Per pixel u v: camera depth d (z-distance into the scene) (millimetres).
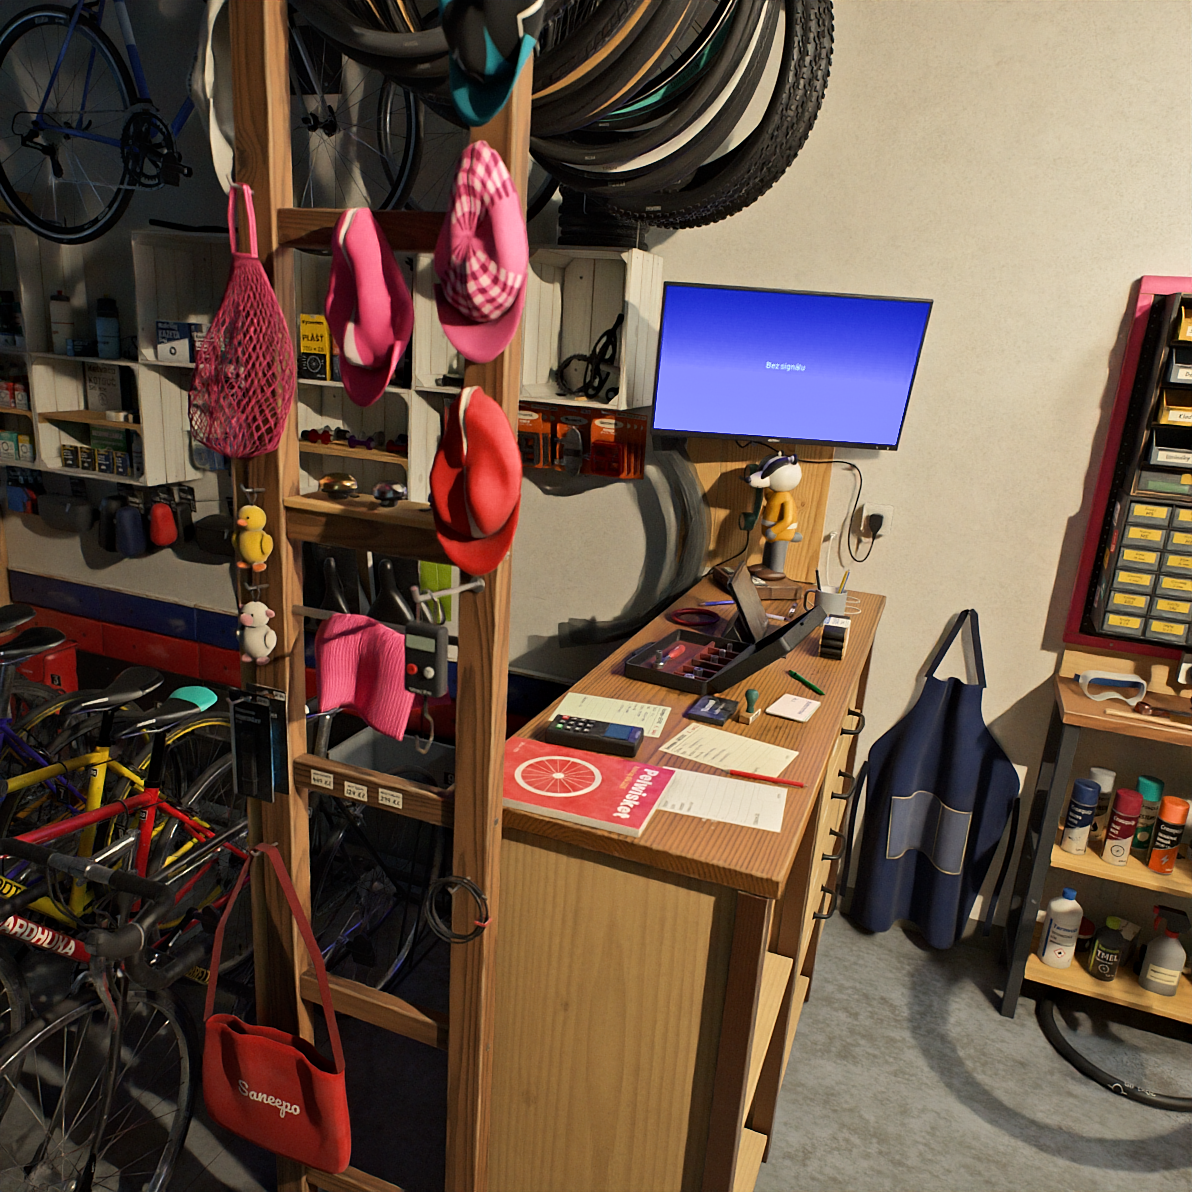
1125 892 2748
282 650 1394
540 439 2882
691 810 1443
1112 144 2323
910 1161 2161
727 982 1346
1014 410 2548
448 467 1170
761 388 2532
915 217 2523
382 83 2888
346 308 1181
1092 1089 2412
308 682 3662
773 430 2595
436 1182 2027
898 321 2421
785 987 1896
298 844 1501
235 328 1309
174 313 3370
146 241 3193
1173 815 2419
